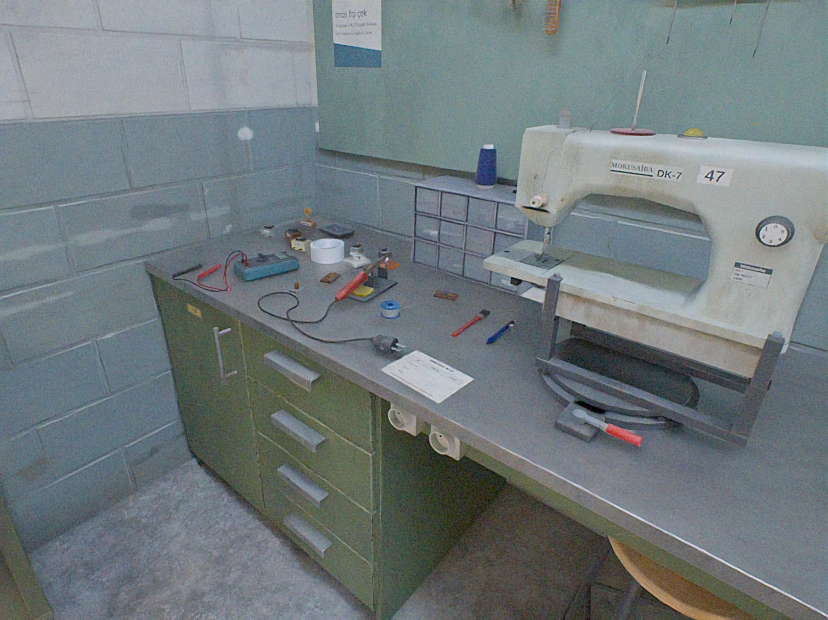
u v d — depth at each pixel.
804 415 0.853
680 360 0.919
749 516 0.657
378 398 0.990
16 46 1.135
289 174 1.815
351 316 1.165
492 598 1.374
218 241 1.643
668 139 0.721
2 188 1.188
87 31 1.232
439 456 1.267
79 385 1.452
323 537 1.291
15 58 1.141
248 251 1.560
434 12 1.351
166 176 1.476
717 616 0.778
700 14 0.982
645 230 1.196
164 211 1.501
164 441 1.725
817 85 0.905
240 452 1.482
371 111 1.601
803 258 0.645
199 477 1.760
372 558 1.170
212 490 1.707
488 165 1.307
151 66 1.362
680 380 0.891
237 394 1.369
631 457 0.754
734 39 0.961
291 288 1.291
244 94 1.593
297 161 1.826
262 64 1.612
